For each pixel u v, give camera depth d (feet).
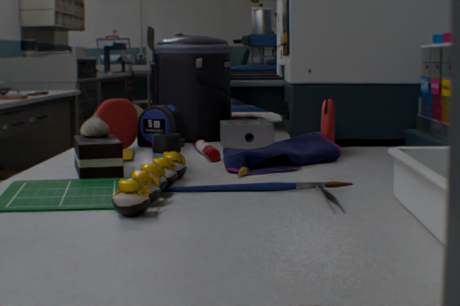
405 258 1.652
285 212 2.188
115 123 3.751
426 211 1.896
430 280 1.478
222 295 1.405
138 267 1.603
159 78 4.158
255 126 3.744
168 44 4.089
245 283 1.482
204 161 3.341
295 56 3.790
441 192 1.739
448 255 0.558
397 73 3.784
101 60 32.914
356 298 1.375
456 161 0.537
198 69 4.054
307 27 3.770
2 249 1.752
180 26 33.015
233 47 33.059
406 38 3.761
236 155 2.998
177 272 1.564
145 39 33.134
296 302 1.358
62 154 3.637
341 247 1.764
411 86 3.792
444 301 0.568
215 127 4.142
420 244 1.778
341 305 1.336
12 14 20.818
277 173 2.962
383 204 2.293
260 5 18.471
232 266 1.609
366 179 2.789
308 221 2.060
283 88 4.681
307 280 1.497
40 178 2.868
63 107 18.926
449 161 0.557
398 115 3.811
